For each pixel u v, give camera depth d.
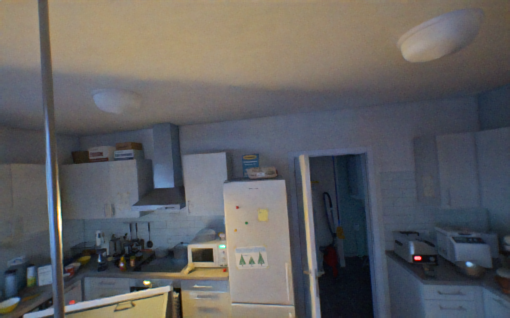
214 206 2.379
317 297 1.700
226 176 2.358
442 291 1.782
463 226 2.151
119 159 2.647
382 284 2.373
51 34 0.855
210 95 1.710
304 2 0.775
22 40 0.879
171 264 2.388
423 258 1.983
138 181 2.562
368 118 2.422
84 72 1.187
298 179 2.244
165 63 1.149
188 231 2.776
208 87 1.536
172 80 1.373
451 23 0.894
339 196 4.240
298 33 0.961
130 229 2.869
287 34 0.963
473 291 1.745
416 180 2.336
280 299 1.920
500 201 1.781
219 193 2.370
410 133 2.349
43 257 2.488
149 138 2.882
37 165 2.197
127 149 2.649
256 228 1.962
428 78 1.661
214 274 2.108
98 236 2.635
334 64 1.302
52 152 0.249
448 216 2.280
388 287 2.375
